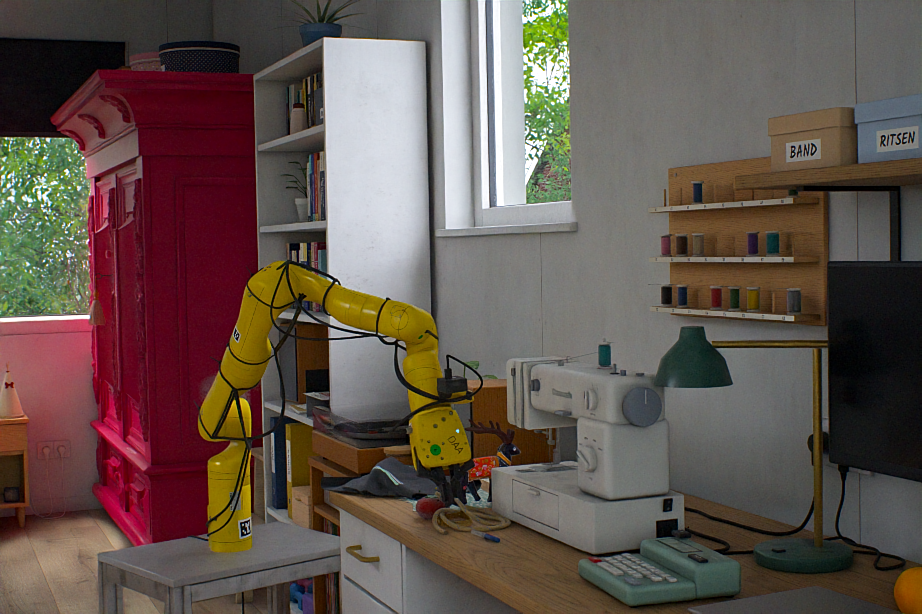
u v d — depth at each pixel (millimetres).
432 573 2442
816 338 2312
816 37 2284
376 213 3905
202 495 5141
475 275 3700
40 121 6386
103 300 6032
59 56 6404
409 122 3936
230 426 2887
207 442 5143
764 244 2424
